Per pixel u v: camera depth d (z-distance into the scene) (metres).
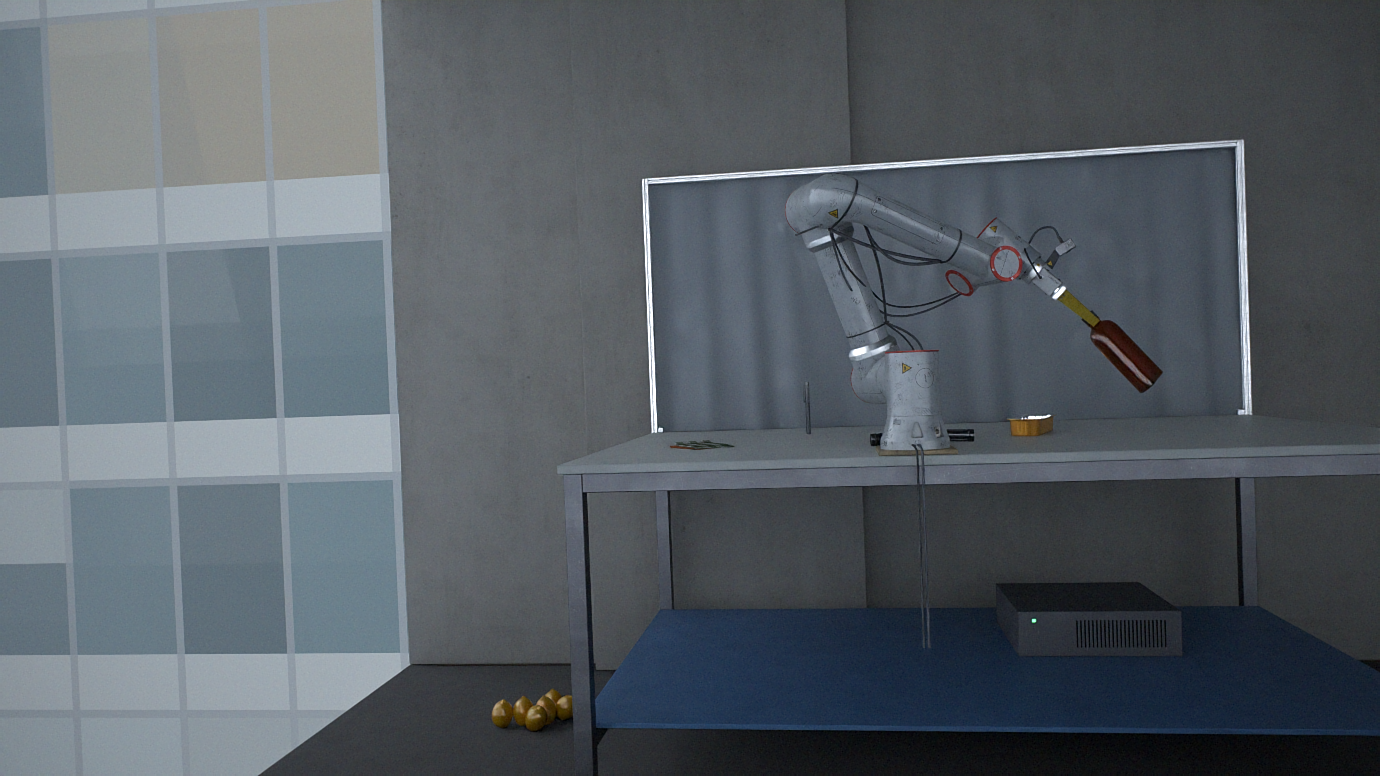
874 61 3.437
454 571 3.645
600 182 3.474
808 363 3.357
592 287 3.484
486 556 3.630
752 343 3.377
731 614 3.267
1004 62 3.387
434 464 3.646
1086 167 3.226
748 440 2.826
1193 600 3.351
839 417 3.364
